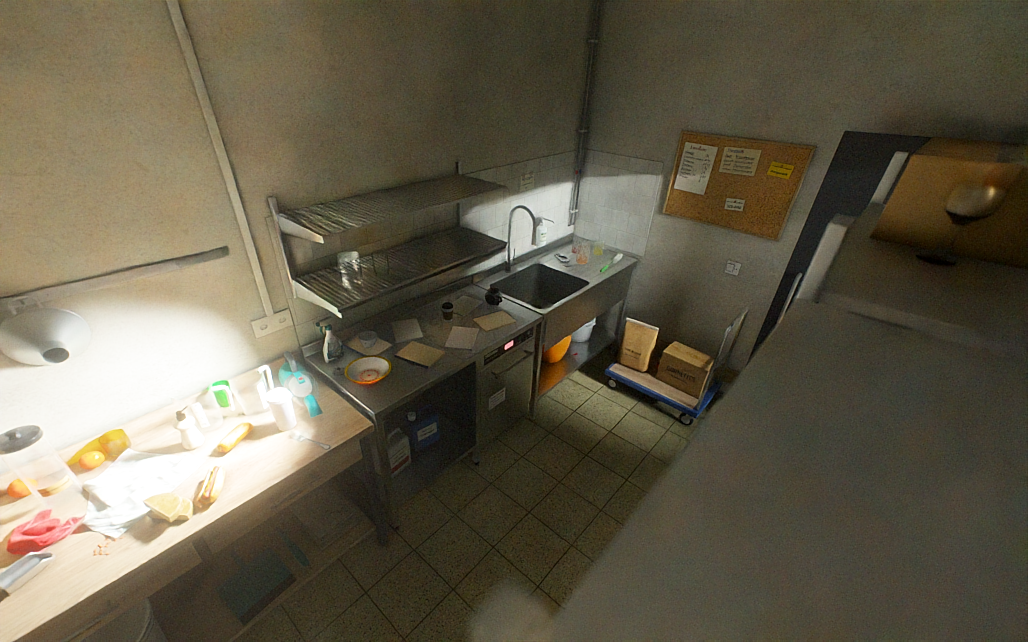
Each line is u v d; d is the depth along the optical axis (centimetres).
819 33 229.2
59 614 126.8
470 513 255.4
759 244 285.0
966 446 58.8
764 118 257.4
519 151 289.3
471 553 235.1
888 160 213.0
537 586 221.5
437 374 217.5
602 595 41.2
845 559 45.0
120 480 163.3
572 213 358.7
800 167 254.2
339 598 214.4
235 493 159.6
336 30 180.8
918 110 217.3
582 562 232.5
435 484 271.8
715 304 319.7
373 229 229.2
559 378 330.5
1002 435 60.8
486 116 257.0
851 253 115.7
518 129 280.7
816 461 55.7
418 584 220.8
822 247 87.7
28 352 144.3
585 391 349.8
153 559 140.4
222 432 184.3
